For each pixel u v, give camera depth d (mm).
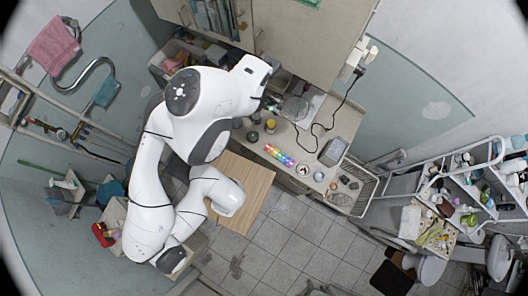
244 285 1575
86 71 859
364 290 1531
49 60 584
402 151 1110
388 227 1065
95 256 835
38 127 723
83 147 1099
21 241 415
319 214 1780
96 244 935
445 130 764
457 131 706
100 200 1328
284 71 1110
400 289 1492
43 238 571
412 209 911
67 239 738
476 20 310
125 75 1251
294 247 1689
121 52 1098
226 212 967
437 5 377
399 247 1310
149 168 366
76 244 775
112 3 797
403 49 611
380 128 1139
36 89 584
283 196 1832
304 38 461
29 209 604
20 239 416
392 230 1025
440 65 542
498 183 659
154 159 372
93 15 736
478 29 325
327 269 1618
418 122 869
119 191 1355
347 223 1748
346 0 301
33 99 625
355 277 1581
